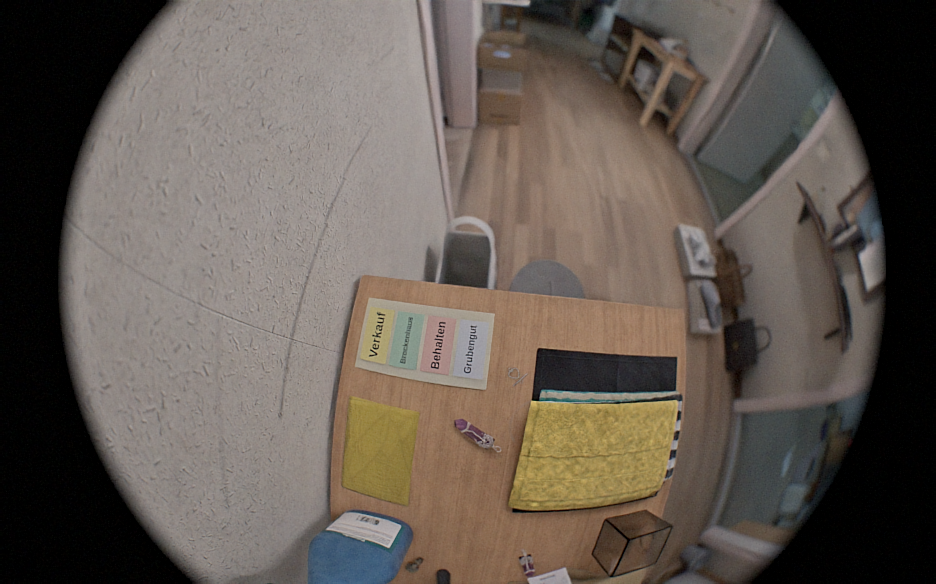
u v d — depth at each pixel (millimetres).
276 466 170
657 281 1164
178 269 90
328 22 149
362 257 387
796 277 555
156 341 69
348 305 356
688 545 522
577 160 1463
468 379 314
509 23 2164
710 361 985
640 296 1137
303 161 209
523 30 2649
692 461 787
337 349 328
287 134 174
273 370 195
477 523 239
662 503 222
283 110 157
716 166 1531
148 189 54
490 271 759
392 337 334
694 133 1374
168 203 74
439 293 358
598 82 1956
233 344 145
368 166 353
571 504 228
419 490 259
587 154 1489
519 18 2013
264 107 133
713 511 595
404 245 588
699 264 1097
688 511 653
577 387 307
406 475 264
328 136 238
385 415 295
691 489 715
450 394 309
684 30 942
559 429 267
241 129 119
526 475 249
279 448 183
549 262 916
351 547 146
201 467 77
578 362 320
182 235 91
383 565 135
